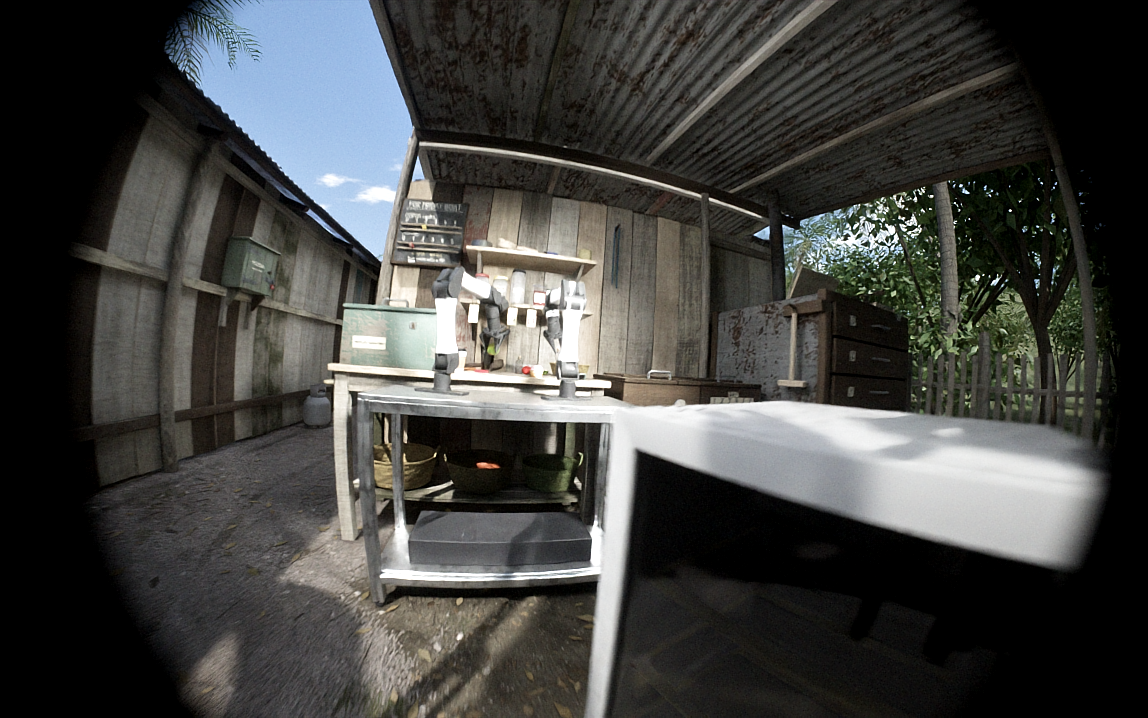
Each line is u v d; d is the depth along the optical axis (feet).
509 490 5.303
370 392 3.047
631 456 1.195
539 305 5.944
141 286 3.269
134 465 3.092
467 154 7.933
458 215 6.256
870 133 4.385
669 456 1.026
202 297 5.050
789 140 5.468
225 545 2.799
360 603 2.793
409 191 6.108
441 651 2.427
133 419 3.120
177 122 3.012
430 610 2.992
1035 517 0.245
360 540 4.068
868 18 2.230
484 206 6.571
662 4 2.971
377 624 2.560
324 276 11.244
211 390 5.549
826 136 4.994
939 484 0.402
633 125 6.044
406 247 5.938
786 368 5.616
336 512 4.694
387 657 2.172
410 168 6.017
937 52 2.179
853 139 4.582
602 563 1.284
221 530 3.047
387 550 3.323
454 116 5.886
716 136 6.016
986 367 4.143
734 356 7.115
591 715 1.226
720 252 9.044
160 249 3.595
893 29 2.218
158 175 3.081
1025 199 11.408
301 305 9.791
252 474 5.098
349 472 4.081
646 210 10.843
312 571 3.045
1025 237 14.466
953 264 9.771
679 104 5.168
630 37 3.676
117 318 2.788
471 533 3.580
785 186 7.499
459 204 6.256
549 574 3.443
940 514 0.390
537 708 1.947
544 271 6.947
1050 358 2.897
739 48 3.484
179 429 4.425
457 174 8.862
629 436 1.208
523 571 3.400
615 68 4.425
